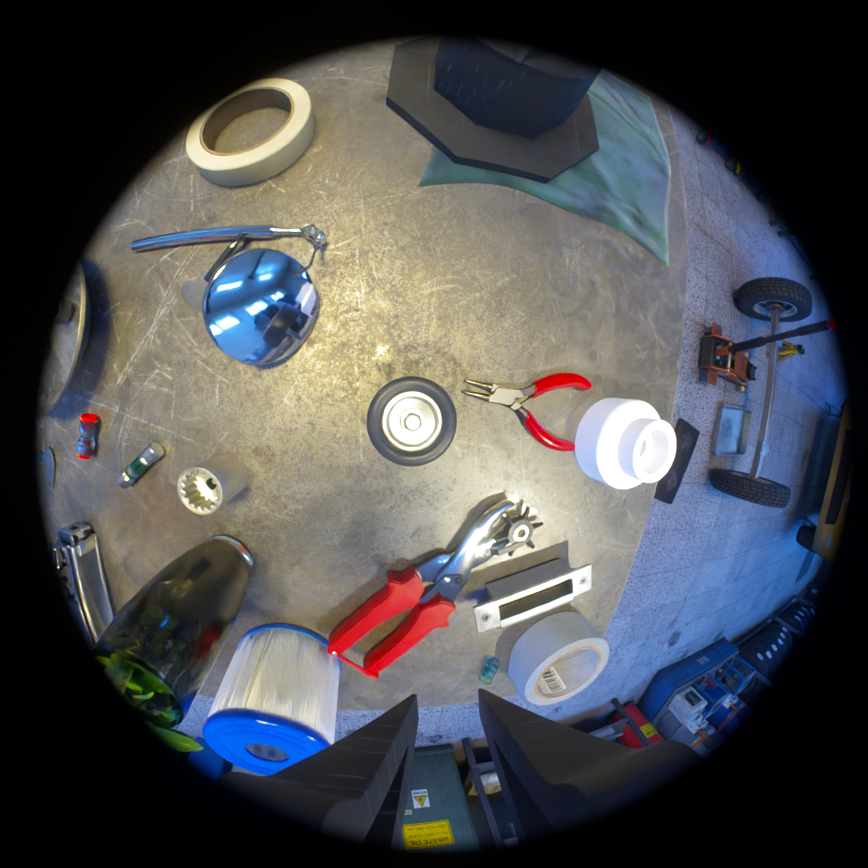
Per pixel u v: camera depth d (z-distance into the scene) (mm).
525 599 272
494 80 132
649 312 257
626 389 267
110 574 191
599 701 1784
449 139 179
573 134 195
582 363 251
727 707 1587
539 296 231
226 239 168
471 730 1527
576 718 1773
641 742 1527
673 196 239
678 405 1343
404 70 155
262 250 140
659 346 267
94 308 151
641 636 1690
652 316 259
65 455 164
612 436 229
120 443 179
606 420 231
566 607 307
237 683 169
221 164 138
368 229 194
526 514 257
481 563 261
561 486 271
